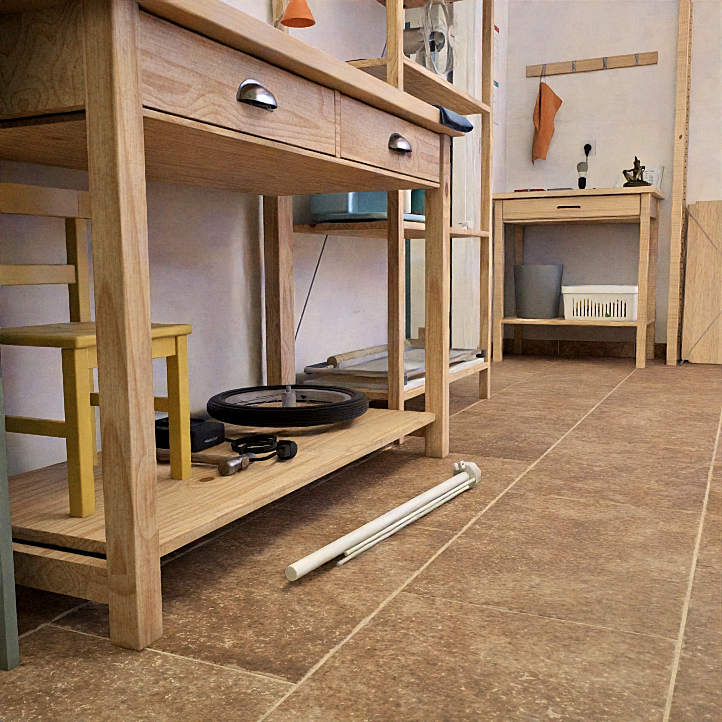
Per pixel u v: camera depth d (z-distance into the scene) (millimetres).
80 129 1138
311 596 1238
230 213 2180
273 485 1418
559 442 2298
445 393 2111
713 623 1134
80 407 1221
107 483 1053
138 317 1033
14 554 1159
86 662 1036
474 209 4057
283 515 1643
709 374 3686
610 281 4411
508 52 4507
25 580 1155
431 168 1977
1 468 990
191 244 2034
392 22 2151
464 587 1268
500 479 1906
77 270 1504
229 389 2211
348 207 2354
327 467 1568
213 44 1167
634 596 1229
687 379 3532
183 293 2013
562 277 4517
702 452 2163
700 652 1050
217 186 1952
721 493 1776
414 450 2213
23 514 1262
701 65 4108
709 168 4144
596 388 3296
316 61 1359
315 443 1753
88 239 1716
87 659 1044
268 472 1508
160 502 1320
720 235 4064
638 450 2192
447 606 1198
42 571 1139
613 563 1365
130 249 1014
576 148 4410
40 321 1609
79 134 1180
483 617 1159
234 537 1511
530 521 1592
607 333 4447
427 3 2689
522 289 4260
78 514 1239
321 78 1425
